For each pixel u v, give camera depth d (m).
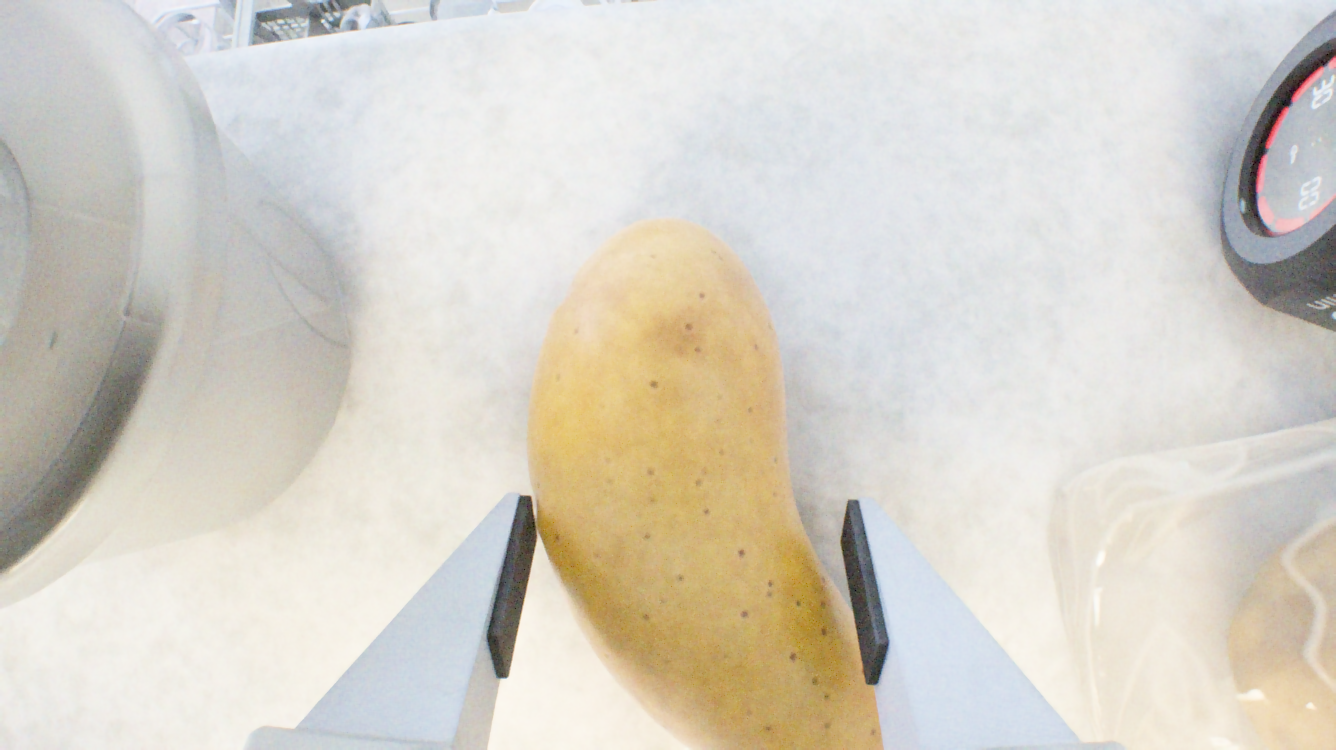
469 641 0.114
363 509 0.171
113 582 0.170
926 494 0.167
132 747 0.165
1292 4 0.182
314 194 0.181
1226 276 0.172
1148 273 0.172
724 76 0.182
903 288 0.174
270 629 0.168
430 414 0.173
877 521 0.137
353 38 0.188
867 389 0.171
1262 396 0.167
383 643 0.113
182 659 0.167
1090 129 0.177
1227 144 0.176
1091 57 0.180
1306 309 0.145
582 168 0.180
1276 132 0.157
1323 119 0.141
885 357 0.172
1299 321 0.169
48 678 0.167
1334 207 0.129
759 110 0.180
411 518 0.170
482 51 0.185
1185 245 0.173
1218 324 0.170
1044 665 0.161
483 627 0.117
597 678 0.164
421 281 0.177
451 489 0.171
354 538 0.170
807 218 0.176
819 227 0.176
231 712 0.165
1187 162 0.176
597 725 0.163
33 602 0.170
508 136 0.181
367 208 0.180
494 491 0.170
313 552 0.170
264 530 0.171
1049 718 0.101
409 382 0.174
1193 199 0.174
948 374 0.171
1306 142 0.145
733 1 0.186
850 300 0.174
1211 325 0.170
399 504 0.171
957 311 0.172
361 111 0.184
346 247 0.179
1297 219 0.142
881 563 0.128
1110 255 0.173
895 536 0.134
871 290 0.174
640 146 0.180
